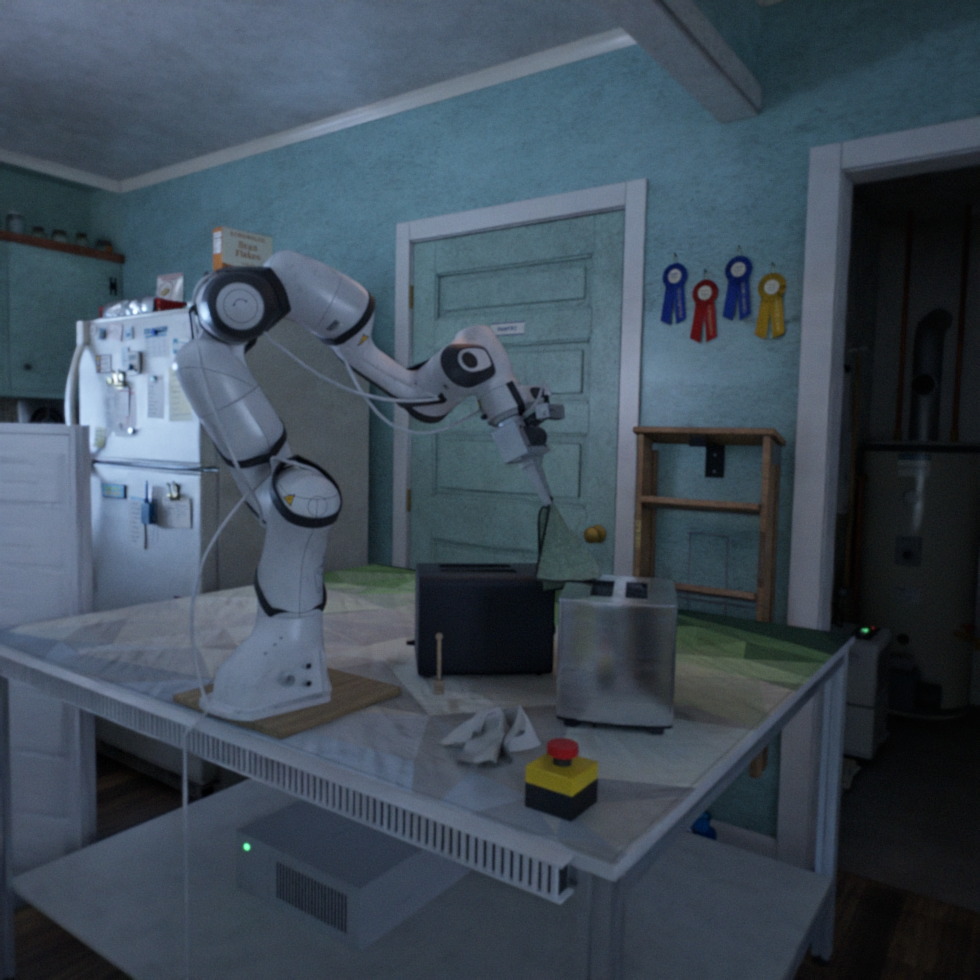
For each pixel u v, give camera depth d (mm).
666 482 2541
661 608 1233
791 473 2316
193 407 1257
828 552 2314
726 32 2097
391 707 1349
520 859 903
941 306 3955
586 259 2690
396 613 2052
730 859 2004
